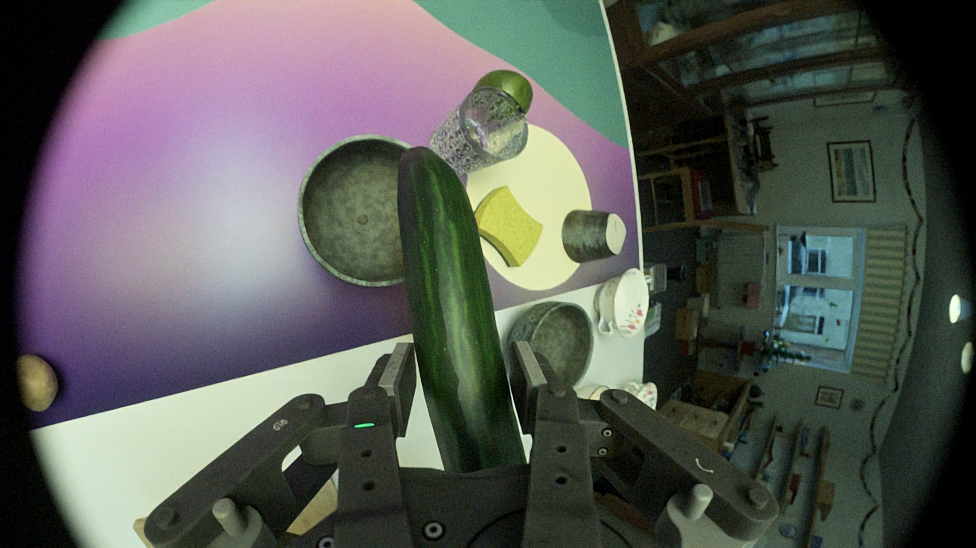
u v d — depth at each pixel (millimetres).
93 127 116
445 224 125
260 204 232
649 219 2244
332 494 281
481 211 351
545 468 56
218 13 160
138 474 165
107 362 152
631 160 578
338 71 251
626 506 1806
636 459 86
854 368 1805
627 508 1786
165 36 135
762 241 2422
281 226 247
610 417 82
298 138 243
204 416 214
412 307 126
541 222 437
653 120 1505
